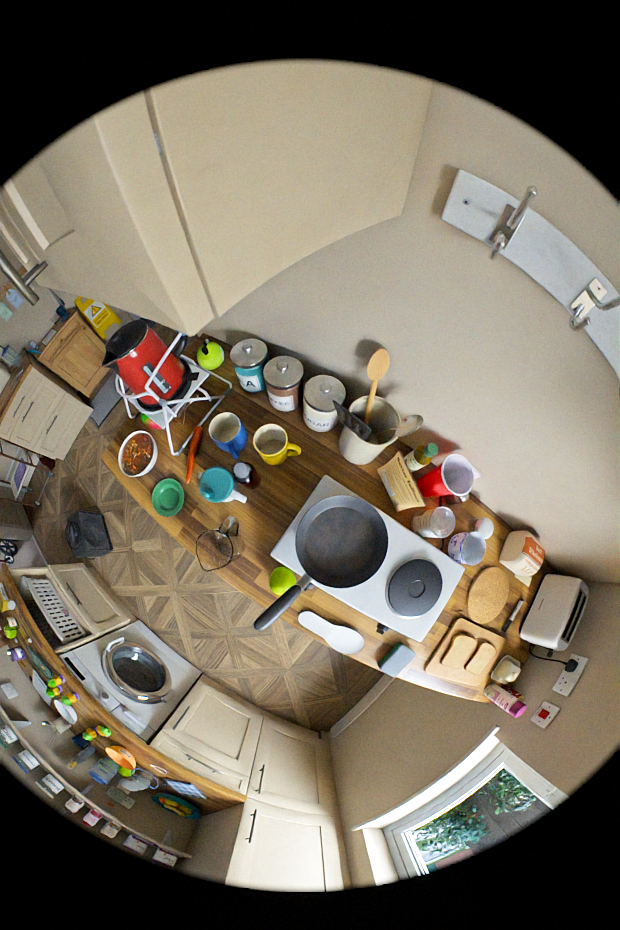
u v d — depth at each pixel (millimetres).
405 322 330
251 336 633
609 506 224
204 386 706
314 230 107
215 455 654
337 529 530
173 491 626
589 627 295
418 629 485
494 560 585
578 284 75
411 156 69
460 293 222
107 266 66
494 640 509
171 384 524
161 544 1451
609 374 116
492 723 375
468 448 491
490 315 217
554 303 128
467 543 589
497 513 611
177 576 1406
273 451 651
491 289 184
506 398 310
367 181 87
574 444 244
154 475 641
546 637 380
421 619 491
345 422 434
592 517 286
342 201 96
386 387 512
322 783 562
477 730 401
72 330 1150
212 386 705
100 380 1768
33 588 689
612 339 78
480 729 394
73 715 337
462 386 365
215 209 54
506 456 414
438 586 500
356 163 64
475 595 553
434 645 531
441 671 496
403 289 275
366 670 1265
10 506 1262
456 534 581
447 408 439
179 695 895
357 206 110
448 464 543
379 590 511
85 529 1322
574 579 402
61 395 1238
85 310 1264
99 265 66
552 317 145
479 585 560
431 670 500
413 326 327
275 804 345
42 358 1017
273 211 74
